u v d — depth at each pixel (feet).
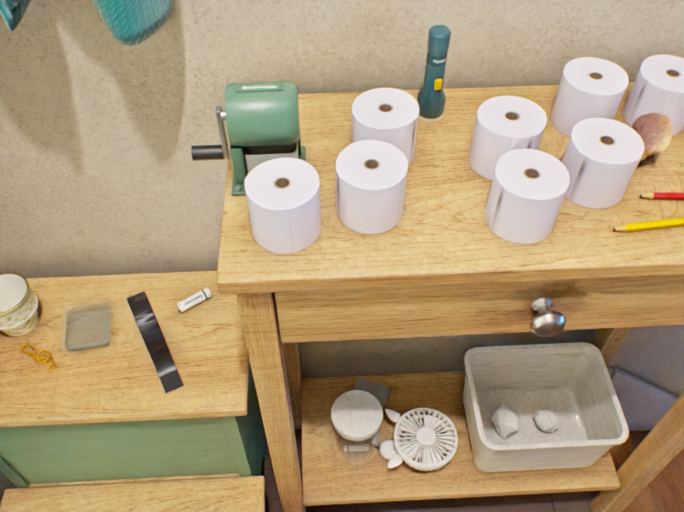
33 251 3.110
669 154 2.199
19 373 2.793
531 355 3.633
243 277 1.872
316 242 1.955
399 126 2.009
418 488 3.518
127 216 2.958
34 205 2.876
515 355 3.625
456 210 2.037
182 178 2.796
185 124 2.575
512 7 2.258
